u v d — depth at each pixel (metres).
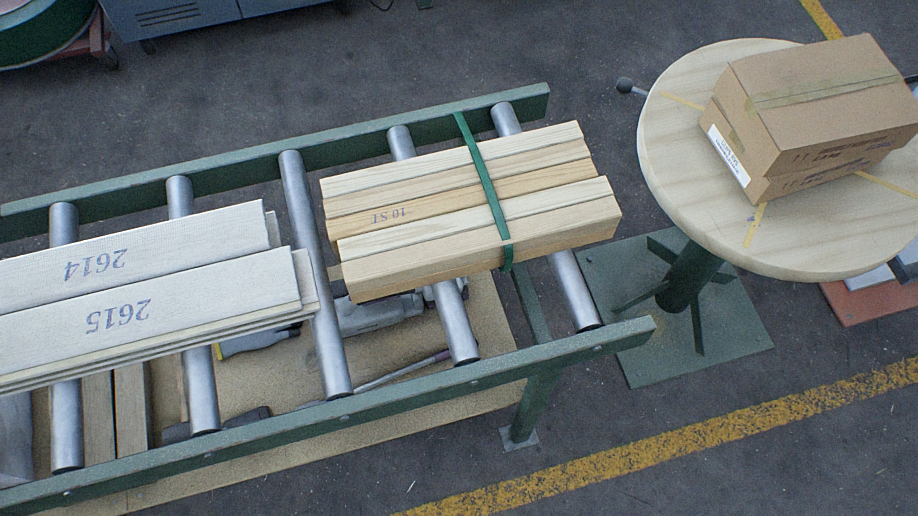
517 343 1.969
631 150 2.292
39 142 2.313
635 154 2.284
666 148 1.310
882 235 1.220
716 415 1.869
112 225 2.157
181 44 2.524
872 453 1.819
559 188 1.162
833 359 1.944
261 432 1.064
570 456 1.819
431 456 1.819
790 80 1.170
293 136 2.321
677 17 2.586
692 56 1.423
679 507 1.757
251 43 2.525
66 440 1.052
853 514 1.746
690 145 1.314
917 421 1.859
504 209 1.143
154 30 2.363
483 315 1.687
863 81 1.168
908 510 1.750
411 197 1.154
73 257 1.123
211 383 1.106
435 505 1.761
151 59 2.490
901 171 1.285
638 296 1.915
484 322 1.678
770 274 1.217
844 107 1.142
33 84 2.436
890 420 1.861
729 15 2.592
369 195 1.156
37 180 2.239
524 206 1.146
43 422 1.562
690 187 1.268
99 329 1.063
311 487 1.782
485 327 1.672
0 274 1.108
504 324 1.676
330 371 1.103
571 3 2.621
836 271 1.186
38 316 1.073
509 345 1.650
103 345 1.055
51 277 1.105
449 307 1.155
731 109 1.217
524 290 1.280
